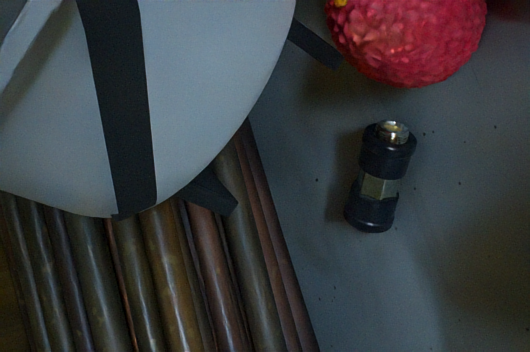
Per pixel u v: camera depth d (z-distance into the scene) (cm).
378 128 19.9
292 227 26.6
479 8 16.3
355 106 22.4
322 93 23.7
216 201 16.7
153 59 12.0
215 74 12.8
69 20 10.8
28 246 21.8
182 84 12.5
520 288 18.3
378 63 16.5
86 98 11.8
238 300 23.3
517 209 18.0
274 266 22.8
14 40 9.3
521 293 18.3
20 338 43.5
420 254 21.2
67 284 21.1
